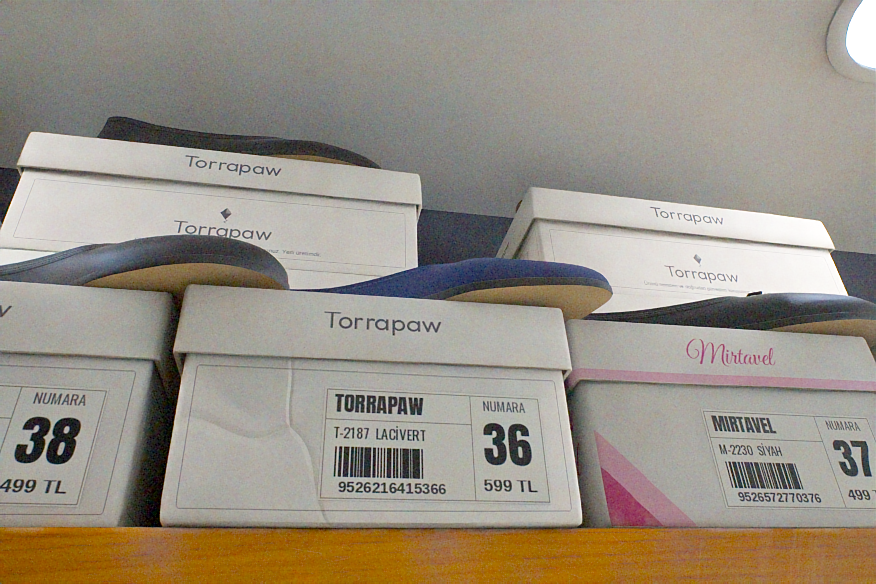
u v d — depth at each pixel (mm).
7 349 279
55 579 236
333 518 264
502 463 291
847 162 765
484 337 319
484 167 744
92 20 567
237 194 516
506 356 316
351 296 318
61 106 643
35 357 284
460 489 281
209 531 255
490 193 782
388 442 286
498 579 268
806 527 315
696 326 388
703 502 311
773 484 323
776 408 349
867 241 903
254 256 313
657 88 660
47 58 597
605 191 789
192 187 510
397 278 356
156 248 303
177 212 495
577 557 279
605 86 655
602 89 658
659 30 603
